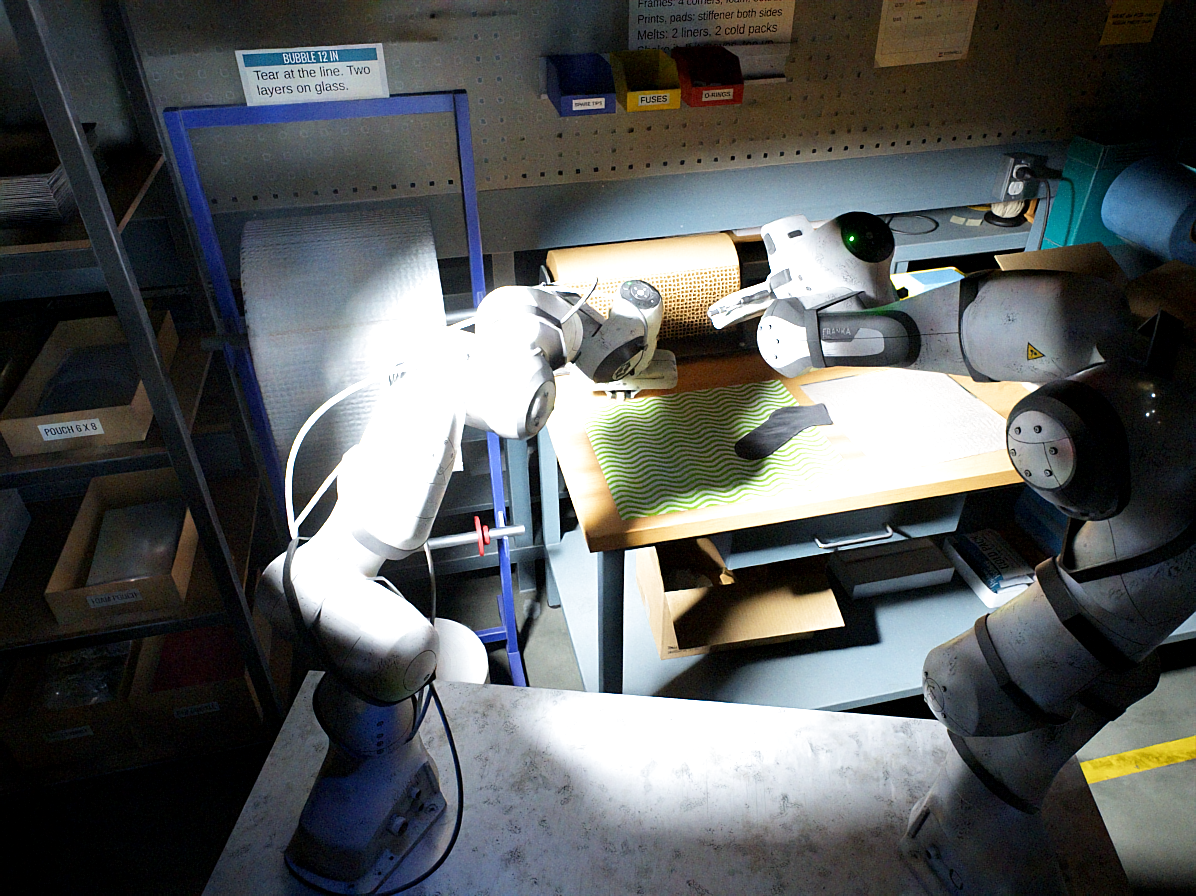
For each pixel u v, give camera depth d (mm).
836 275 1053
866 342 918
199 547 1775
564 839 1126
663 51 1652
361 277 1356
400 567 2279
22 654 1585
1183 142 1928
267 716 1820
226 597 1617
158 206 1637
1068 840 1119
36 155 1290
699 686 1859
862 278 1029
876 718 1276
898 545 2146
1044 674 833
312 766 1221
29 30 1058
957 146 1951
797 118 1827
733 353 1814
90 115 1527
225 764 1989
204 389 2372
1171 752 1988
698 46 1683
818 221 2171
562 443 1548
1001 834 1004
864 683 1861
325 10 1518
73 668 1932
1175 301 1635
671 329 1789
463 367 1009
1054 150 2014
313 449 1432
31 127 1420
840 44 1759
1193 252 1842
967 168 1987
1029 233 2252
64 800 1921
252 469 1953
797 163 1884
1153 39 1914
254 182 1651
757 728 1263
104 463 1407
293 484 1462
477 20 1581
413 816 1142
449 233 1793
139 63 1470
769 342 1048
